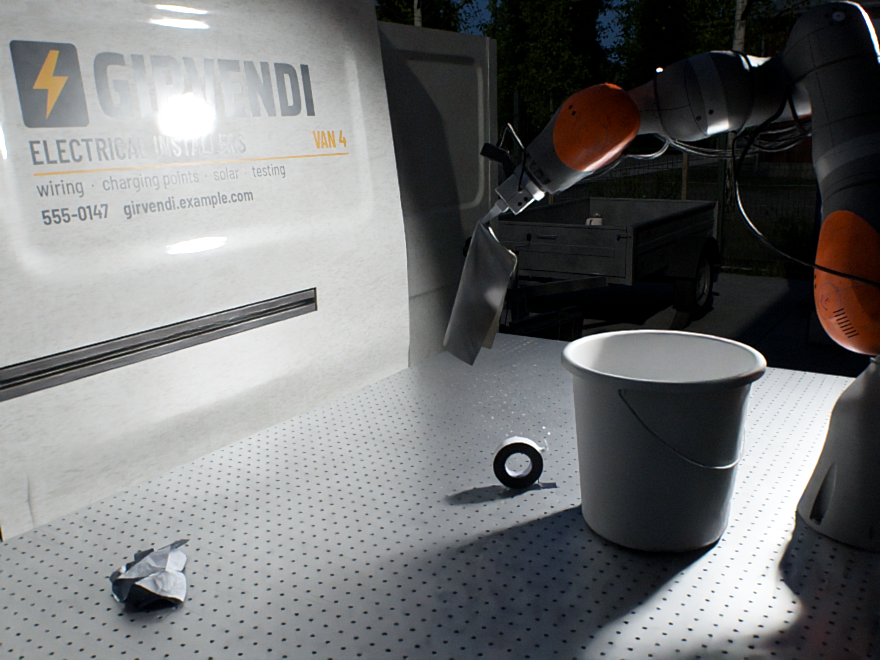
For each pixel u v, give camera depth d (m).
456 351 1.517
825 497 1.267
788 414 1.765
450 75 2.777
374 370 2.274
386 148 2.249
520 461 1.558
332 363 2.111
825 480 1.262
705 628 1.024
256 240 1.859
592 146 1.359
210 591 1.138
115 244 1.568
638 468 1.166
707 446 1.148
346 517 1.355
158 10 1.641
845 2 1.249
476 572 1.172
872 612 1.042
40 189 1.443
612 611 1.067
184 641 1.024
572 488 1.436
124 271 1.575
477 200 3.002
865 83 1.217
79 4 1.498
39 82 1.439
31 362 1.430
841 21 1.225
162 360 1.664
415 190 2.683
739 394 1.151
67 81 1.484
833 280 1.167
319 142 2.039
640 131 1.464
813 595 1.086
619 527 1.213
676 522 1.180
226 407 1.824
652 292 7.363
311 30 2.011
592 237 5.475
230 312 1.805
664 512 1.176
